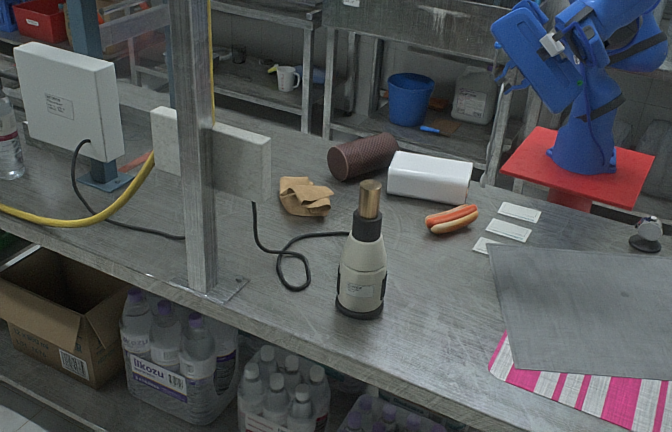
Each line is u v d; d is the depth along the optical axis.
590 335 1.195
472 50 2.812
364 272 1.155
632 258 1.405
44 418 1.988
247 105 3.951
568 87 1.235
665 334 1.208
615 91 1.750
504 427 1.031
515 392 1.077
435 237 1.436
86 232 1.385
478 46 2.793
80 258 1.356
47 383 1.810
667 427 1.031
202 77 1.035
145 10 1.524
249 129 1.828
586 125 1.792
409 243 1.412
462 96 3.330
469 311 1.238
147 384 1.713
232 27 4.071
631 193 1.767
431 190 1.530
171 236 1.378
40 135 1.482
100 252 1.330
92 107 1.364
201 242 1.174
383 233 1.438
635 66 1.676
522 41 1.247
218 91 3.640
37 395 1.778
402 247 1.398
